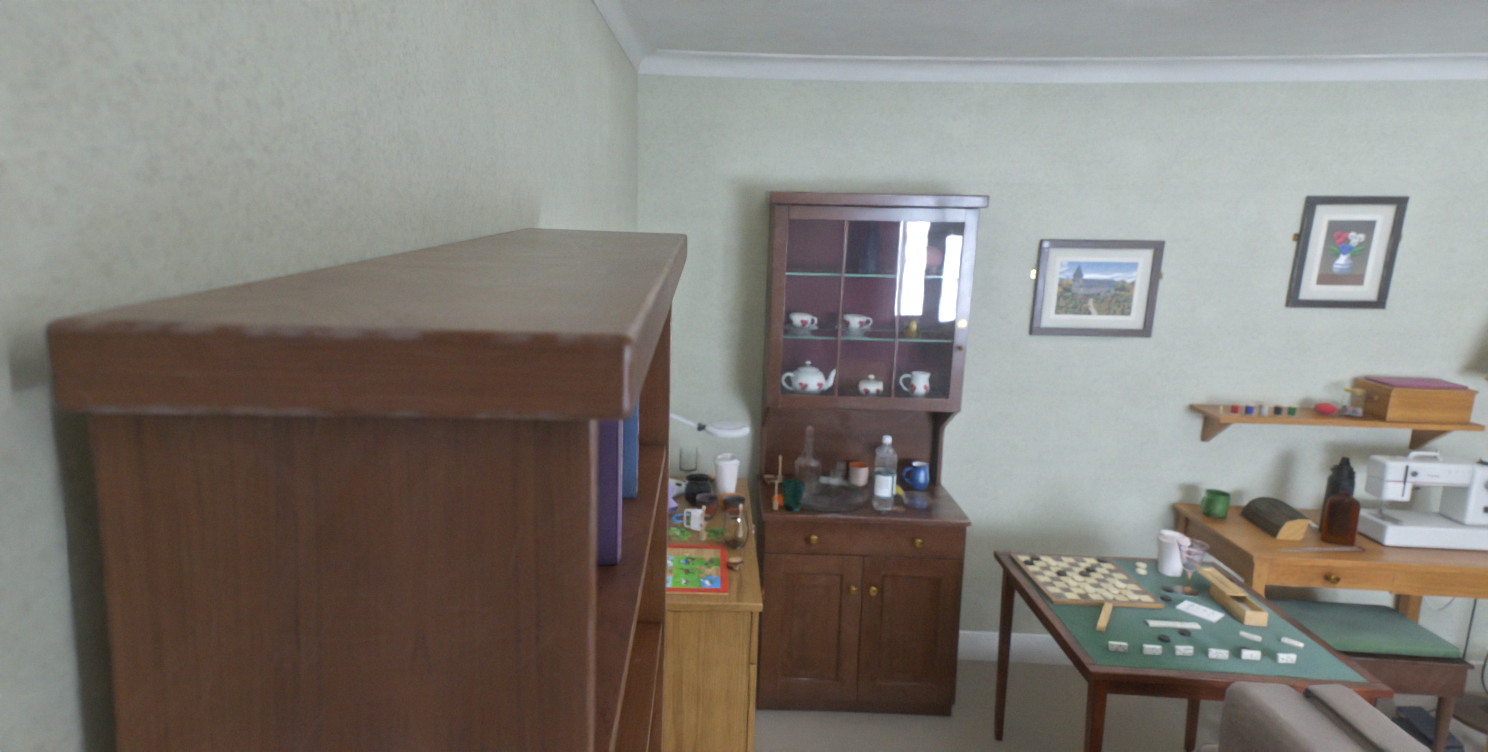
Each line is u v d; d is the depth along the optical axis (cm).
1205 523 339.5
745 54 316.8
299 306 41.9
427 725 42.5
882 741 317.5
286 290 47.3
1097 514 363.5
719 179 332.8
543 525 40.6
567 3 169.6
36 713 40.6
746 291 341.8
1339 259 342.7
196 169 50.2
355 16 71.1
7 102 37.9
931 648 324.7
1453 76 330.9
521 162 130.0
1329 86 331.3
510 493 40.2
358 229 71.4
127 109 44.8
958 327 317.0
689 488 293.2
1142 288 343.5
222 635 41.3
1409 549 325.9
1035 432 355.9
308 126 63.0
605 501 84.3
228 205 53.2
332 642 41.5
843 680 326.1
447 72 94.4
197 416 39.2
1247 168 336.4
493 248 82.1
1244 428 357.0
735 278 340.6
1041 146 333.0
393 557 40.7
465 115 101.0
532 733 42.7
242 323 36.9
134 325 36.5
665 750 237.0
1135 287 343.3
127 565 40.5
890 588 319.5
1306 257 341.3
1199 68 326.8
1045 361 350.0
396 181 79.6
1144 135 333.1
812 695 327.1
